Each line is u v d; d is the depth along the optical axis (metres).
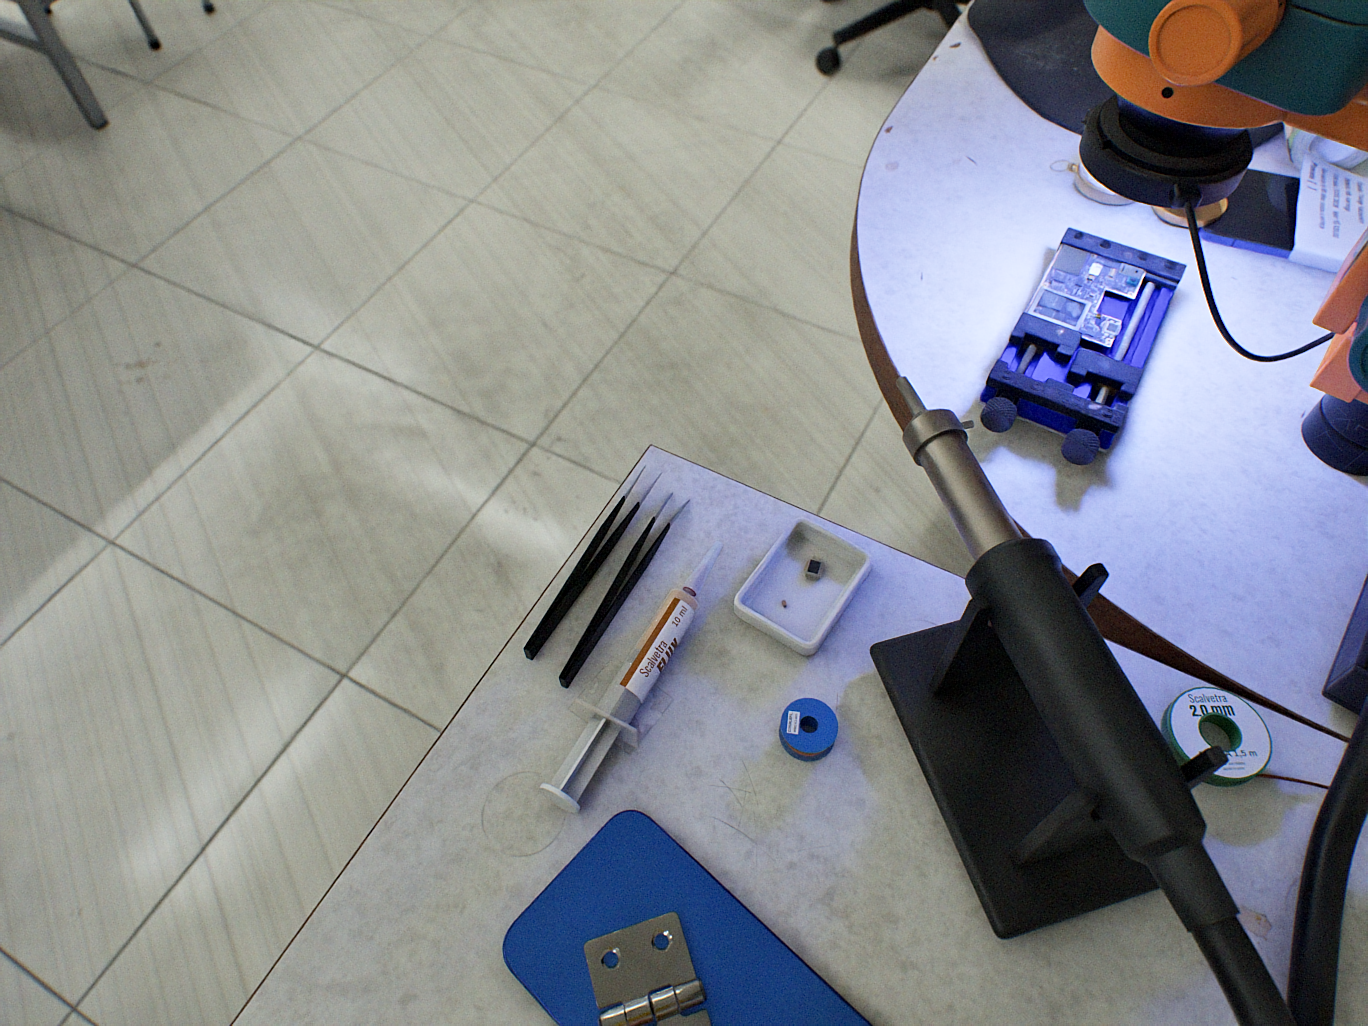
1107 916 0.368
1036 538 0.359
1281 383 0.526
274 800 1.164
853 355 1.582
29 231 1.812
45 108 2.056
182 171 1.914
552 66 2.115
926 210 0.619
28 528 1.408
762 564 0.450
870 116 1.980
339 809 1.156
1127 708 0.319
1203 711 0.406
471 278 1.710
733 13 2.232
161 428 1.518
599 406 1.526
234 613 1.320
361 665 1.268
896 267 0.587
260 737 1.211
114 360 1.608
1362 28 0.326
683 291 1.680
